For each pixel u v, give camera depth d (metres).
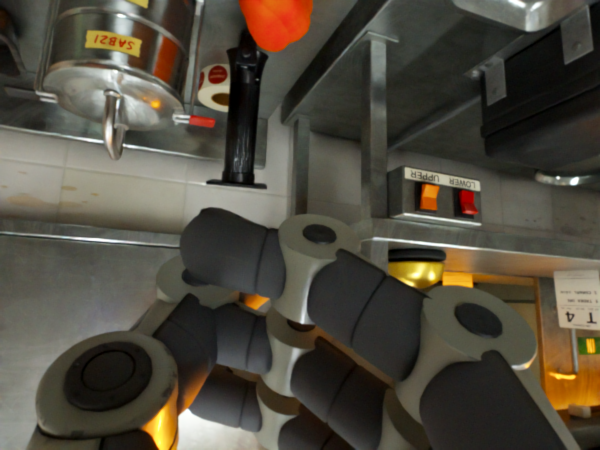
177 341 0.101
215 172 0.758
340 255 0.094
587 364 1.017
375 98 0.509
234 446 0.657
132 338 0.096
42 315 0.584
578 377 0.997
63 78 0.342
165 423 0.088
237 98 0.514
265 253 0.097
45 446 0.074
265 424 0.128
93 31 0.333
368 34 0.511
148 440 0.079
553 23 0.444
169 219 0.711
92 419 0.078
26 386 0.563
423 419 0.075
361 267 0.091
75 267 0.611
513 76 0.536
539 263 0.670
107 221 0.671
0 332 0.561
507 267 0.760
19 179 0.631
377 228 0.469
